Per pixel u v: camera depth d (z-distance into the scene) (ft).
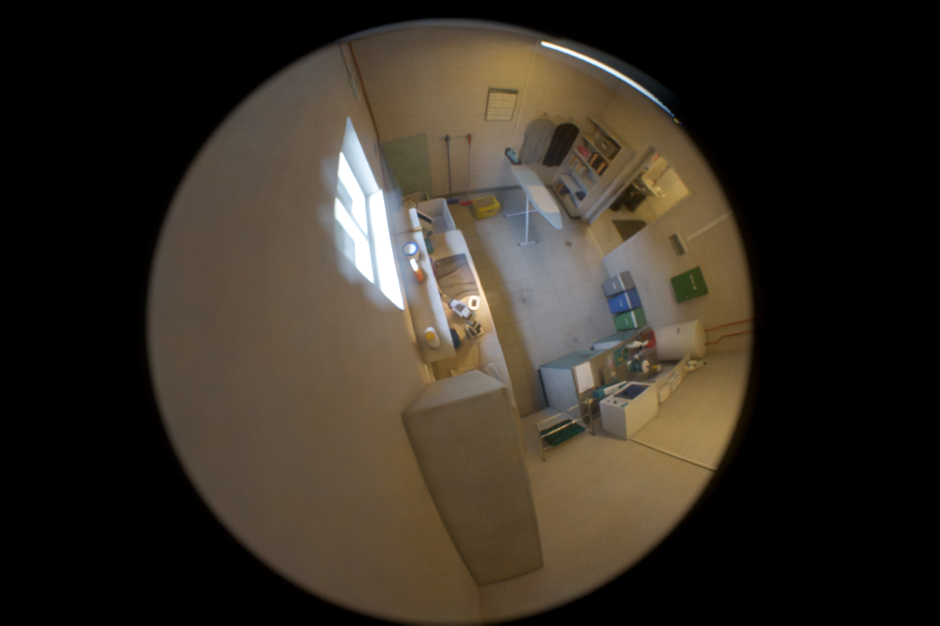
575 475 3.060
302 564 0.176
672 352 4.730
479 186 9.585
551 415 6.810
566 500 2.462
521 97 4.204
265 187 0.486
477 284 5.962
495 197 10.065
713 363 2.822
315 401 0.662
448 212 6.752
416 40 1.731
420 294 4.278
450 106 4.566
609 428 3.878
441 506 1.483
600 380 5.372
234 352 0.342
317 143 0.925
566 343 8.553
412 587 0.441
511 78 3.356
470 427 1.647
